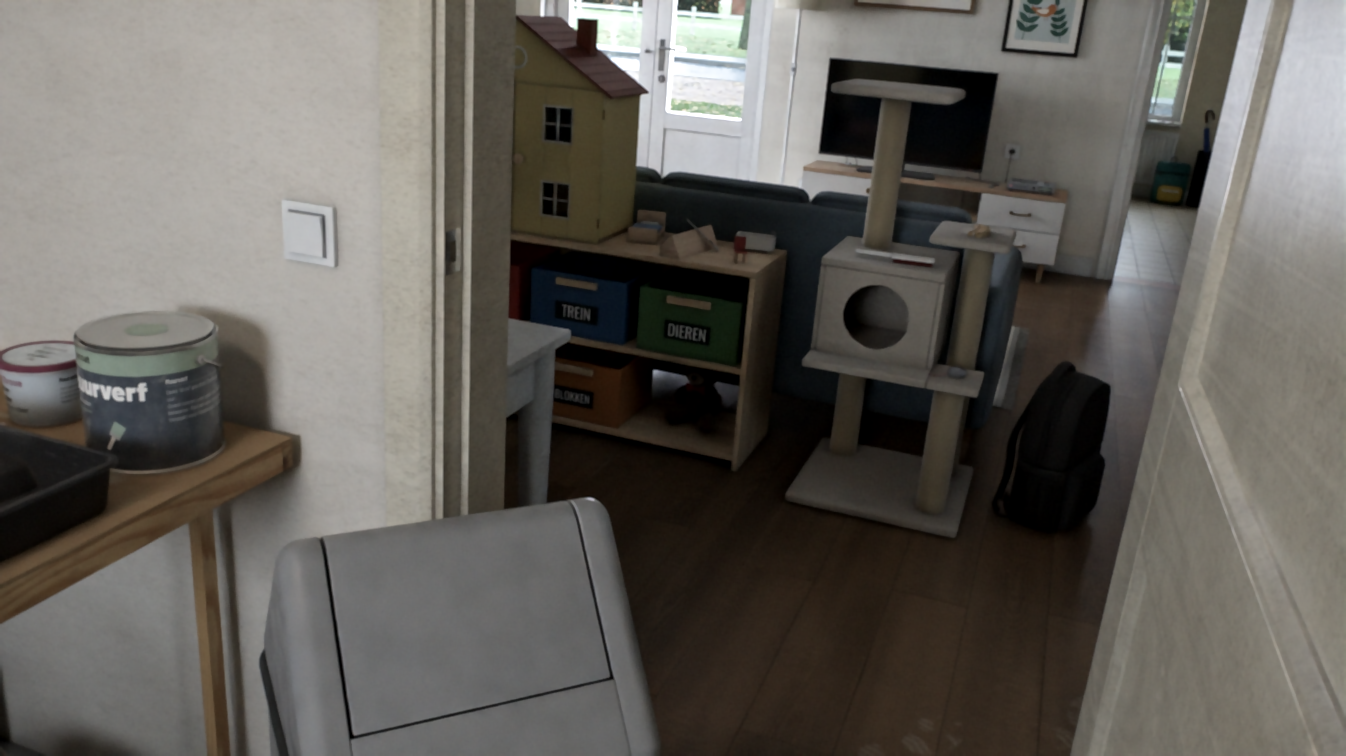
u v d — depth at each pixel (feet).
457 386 4.734
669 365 12.336
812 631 8.279
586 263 12.063
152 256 4.983
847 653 8.029
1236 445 2.518
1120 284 20.647
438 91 4.224
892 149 10.190
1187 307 3.261
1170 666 2.614
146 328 4.511
